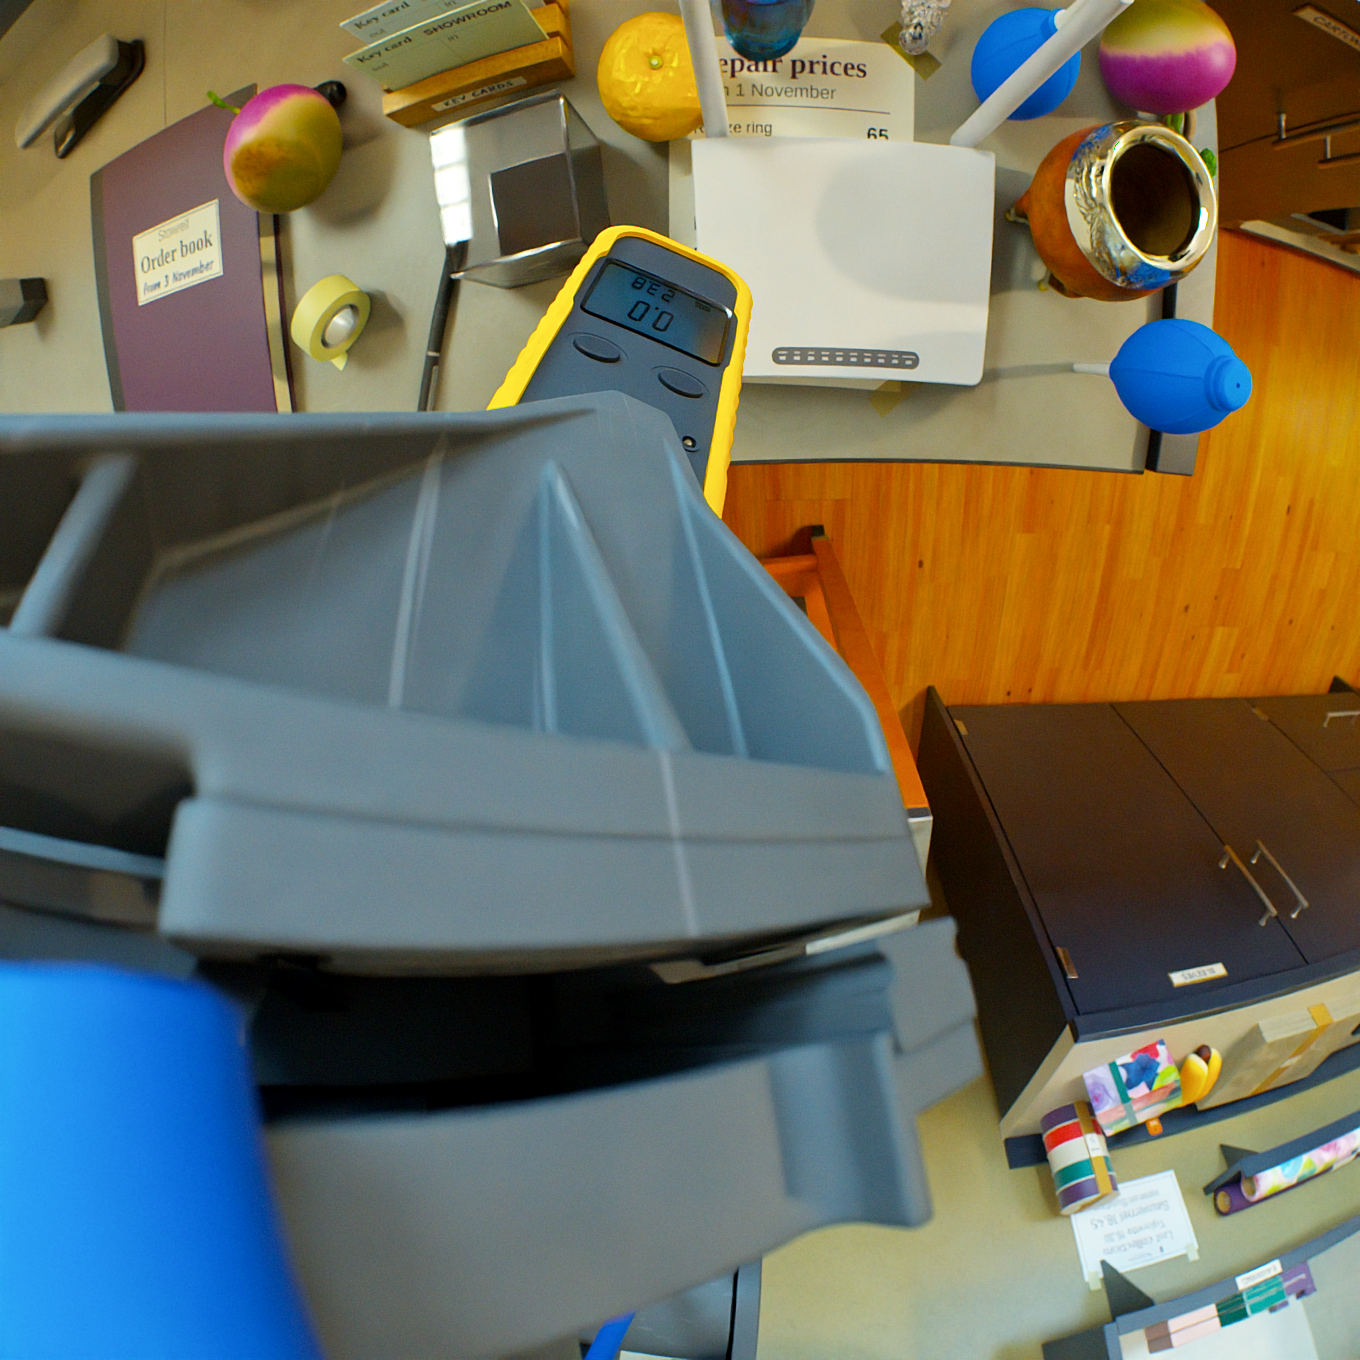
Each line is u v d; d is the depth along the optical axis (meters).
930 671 1.356
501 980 0.055
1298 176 0.415
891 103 0.253
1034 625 1.272
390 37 0.193
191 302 0.309
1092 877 0.806
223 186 0.270
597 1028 0.051
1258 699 1.159
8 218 0.275
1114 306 0.287
